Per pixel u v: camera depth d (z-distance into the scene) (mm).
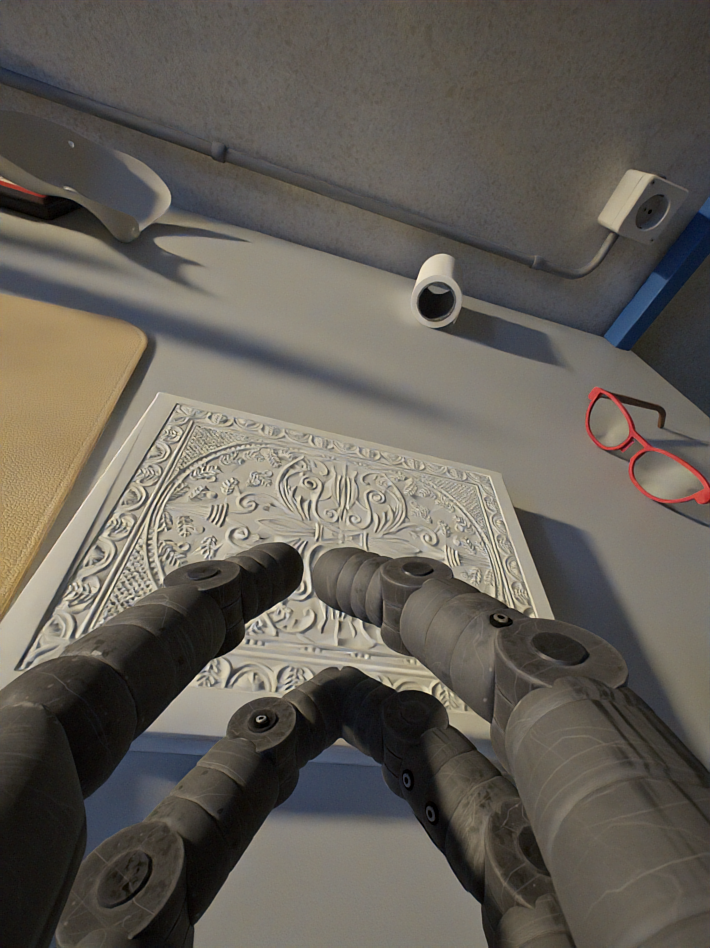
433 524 198
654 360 732
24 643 114
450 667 67
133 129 447
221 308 346
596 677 52
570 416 403
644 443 335
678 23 430
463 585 80
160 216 428
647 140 500
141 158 475
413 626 76
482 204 535
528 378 442
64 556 134
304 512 179
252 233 515
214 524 160
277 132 467
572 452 349
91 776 51
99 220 401
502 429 341
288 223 533
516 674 54
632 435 344
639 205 504
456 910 120
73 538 139
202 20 403
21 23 396
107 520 148
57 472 182
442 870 126
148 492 162
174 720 111
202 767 82
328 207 524
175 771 124
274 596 97
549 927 56
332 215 530
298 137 472
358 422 285
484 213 542
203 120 455
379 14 409
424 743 86
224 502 170
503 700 57
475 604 71
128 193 426
